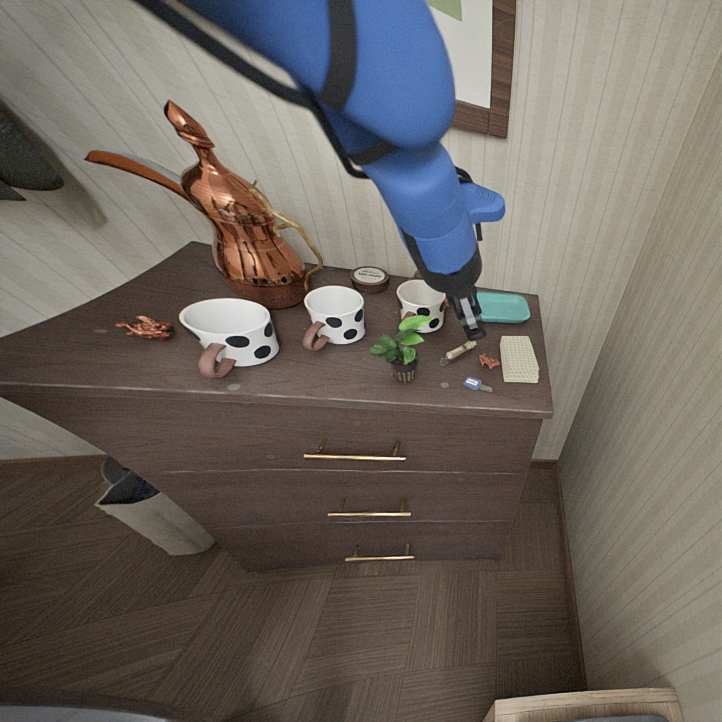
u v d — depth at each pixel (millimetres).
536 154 772
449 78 264
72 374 609
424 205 337
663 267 815
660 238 839
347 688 1046
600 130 754
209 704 1025
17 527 1231
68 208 836
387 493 901
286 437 727
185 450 728
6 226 866
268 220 676
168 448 720
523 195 823
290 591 1156
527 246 903
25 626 1114
